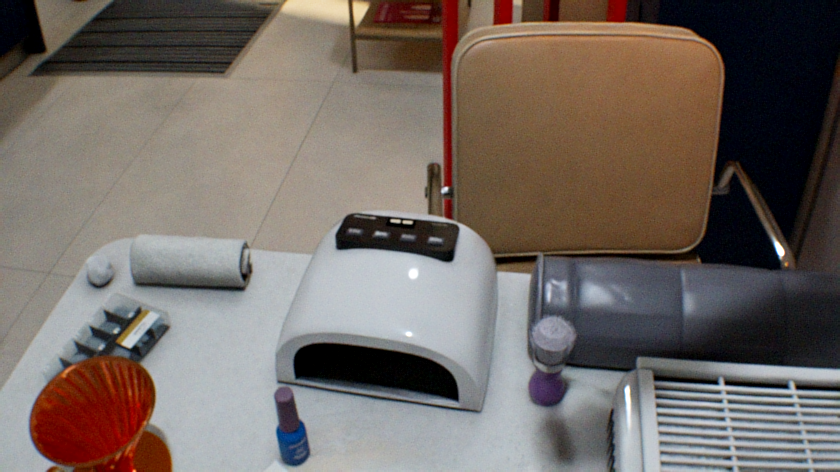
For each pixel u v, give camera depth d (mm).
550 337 656
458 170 1234
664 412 591
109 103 2895
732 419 584
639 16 1819
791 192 1698
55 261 2130
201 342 781
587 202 1254
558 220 1270
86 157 2581
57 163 2560
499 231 1277
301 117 2729
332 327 677
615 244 1296
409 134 2609
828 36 1466
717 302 704
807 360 687
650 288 717
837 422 568
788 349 686
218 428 692
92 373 639
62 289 2031
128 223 2264
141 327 769
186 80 3013
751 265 1837
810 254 1646
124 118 2790
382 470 653
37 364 757
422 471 651
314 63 3077
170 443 679
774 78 1548
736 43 1523
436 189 1158
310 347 759
